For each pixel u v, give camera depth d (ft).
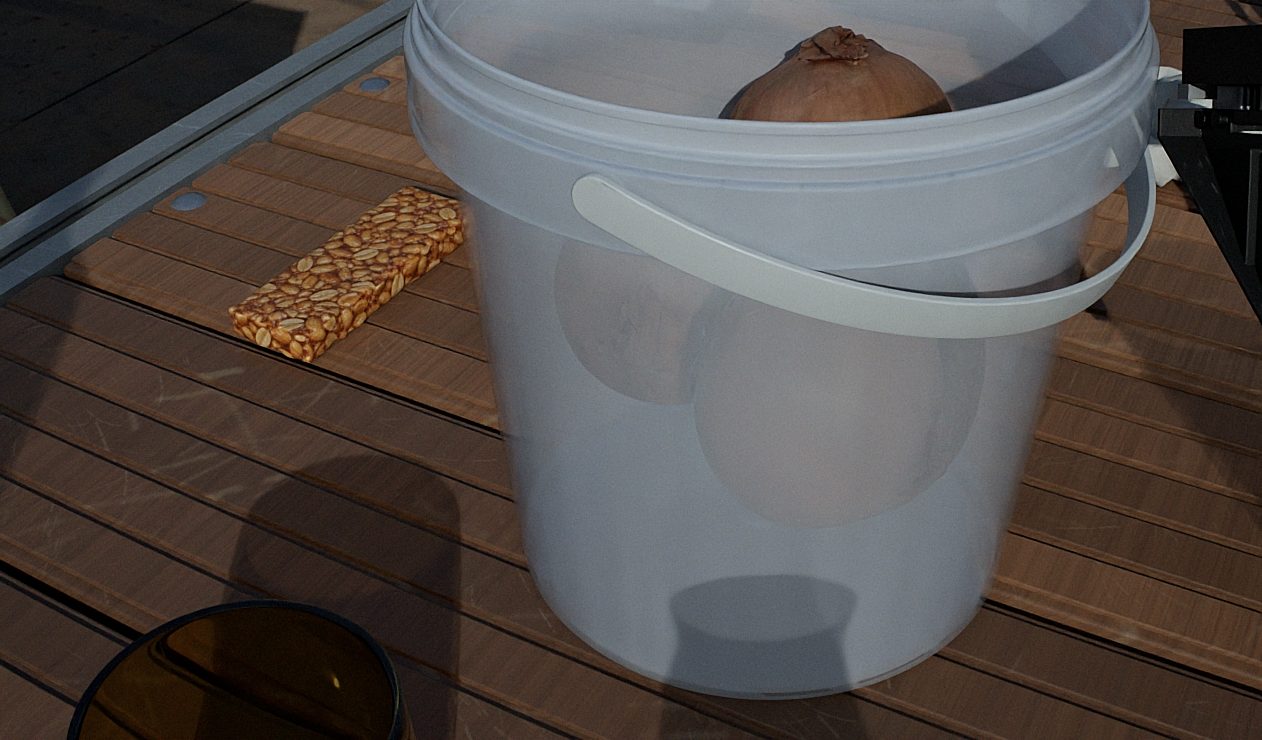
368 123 2.468
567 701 1.415
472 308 1.998
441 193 2.252
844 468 1.229
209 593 1.541
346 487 1.684
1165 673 1.424
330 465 1.716
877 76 1.414
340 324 1.910
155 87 7.336
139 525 1.631
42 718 1.395
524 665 1.454
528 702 1.414
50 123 7.030
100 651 1.470
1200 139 1.548
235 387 1.848
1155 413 1.771
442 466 1.715
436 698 1.419
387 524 1.629
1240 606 1.506
